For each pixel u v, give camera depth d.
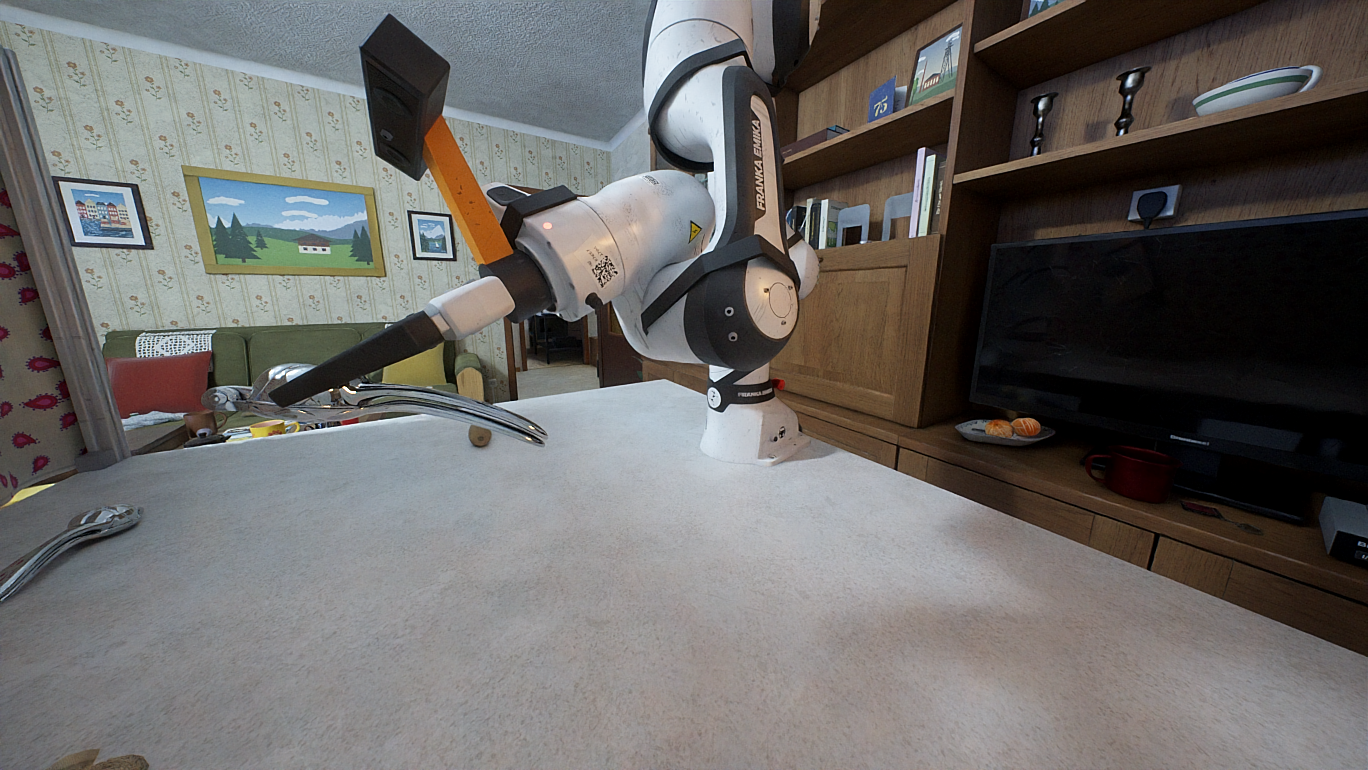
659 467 0.613
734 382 0.616
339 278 2.654
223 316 2.384
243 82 2.283
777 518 0.473
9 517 0.480
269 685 0.272
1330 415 0.595
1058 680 0.274
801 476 0.581
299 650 0.299
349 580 0.372
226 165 2.297
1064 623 0.321
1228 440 0.677
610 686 0.270
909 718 0.249
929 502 0.508
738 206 0.261
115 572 0.384
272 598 0.350
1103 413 0.807
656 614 0.331
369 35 0.169
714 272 0.248
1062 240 0.836
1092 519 0.682
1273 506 0.612
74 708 0.257
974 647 0.299
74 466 0.614
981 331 0.982
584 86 2.537
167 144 2.166
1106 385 0.799
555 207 0.266
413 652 0.297
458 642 0.305
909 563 0.393
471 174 0.239
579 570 0.384
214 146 2.260
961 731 0.242
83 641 0.307
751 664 0.286
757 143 0.278
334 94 2.501
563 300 0.271
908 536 0.437
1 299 0.545
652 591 0.357
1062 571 0.381
